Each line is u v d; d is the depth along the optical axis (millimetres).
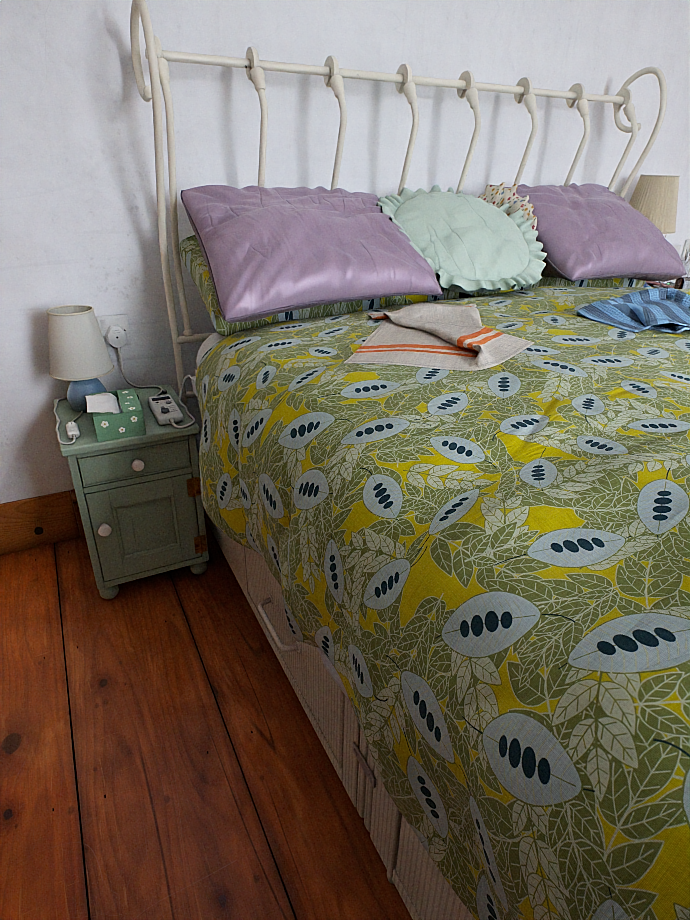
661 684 397
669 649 416
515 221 1602
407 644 572
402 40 1585
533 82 1818
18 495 1629
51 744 1137
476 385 855
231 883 926
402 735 591
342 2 1479
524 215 1621
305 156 1597
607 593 485
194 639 1395
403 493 665
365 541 659
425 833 613
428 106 1696
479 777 477
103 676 1290
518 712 447
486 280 1415
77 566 1635
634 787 367
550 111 1890
